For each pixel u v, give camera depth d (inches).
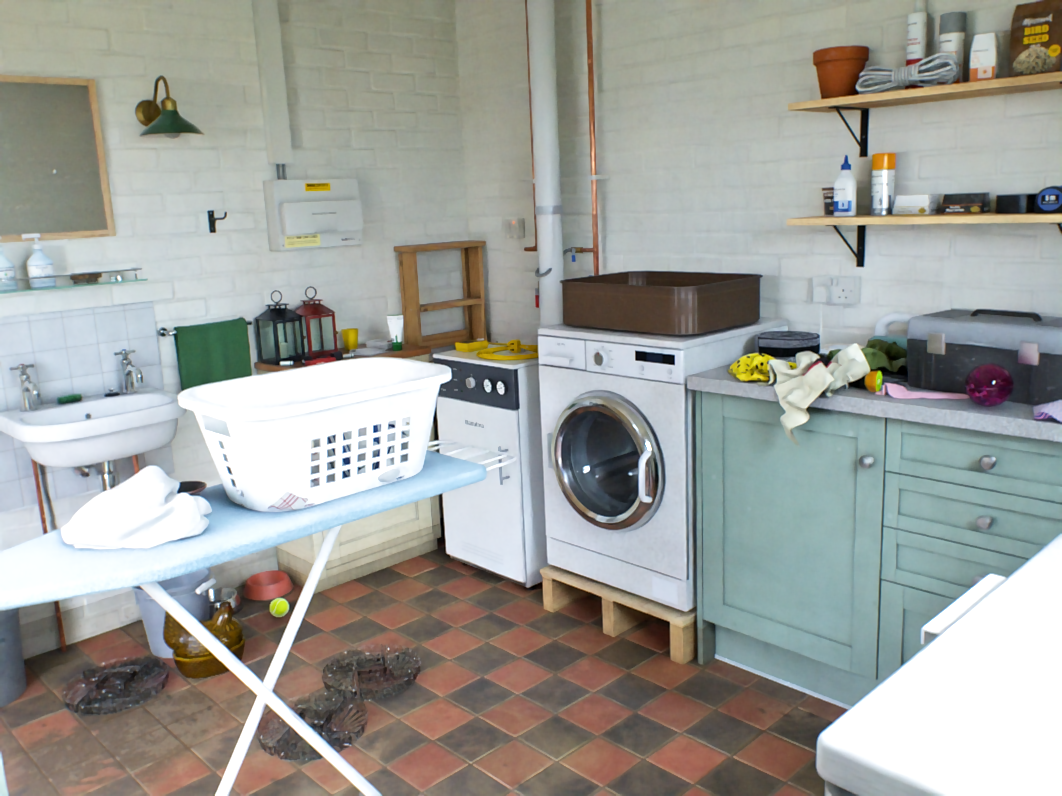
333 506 67.95
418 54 152.44
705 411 104.80
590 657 114.87
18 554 61.08
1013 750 37.42
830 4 109.76
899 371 99.95
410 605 132.12
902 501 89.98
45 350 117.88
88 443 108.59
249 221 135.27
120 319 123.87
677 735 97.81
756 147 120.01
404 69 150.73
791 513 99.32
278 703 71.45
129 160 122.58
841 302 113.60
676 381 105.94
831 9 109.63
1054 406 77.75
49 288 112.69
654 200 133.27
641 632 120.82
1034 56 91.30
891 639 93.07
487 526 136.17
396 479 73.10
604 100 136.75
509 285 158.80
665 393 107.61
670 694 105.61
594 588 120.70
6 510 116.93
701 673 109.93
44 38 113.90
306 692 109.64
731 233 125.11
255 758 96.92
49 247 117.13
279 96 134.09
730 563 106.41
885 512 91.13
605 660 114.04
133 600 130.13
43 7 113.44
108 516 61.42
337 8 141.21
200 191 129.83
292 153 138.74
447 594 135.12
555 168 136.66
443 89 156.66
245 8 131.08
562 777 91.46
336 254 146.13
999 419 80.23
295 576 140.86
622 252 139.43
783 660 106.18
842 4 108.73
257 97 133.86
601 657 114.80
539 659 114.96
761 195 120.74
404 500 70.67
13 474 117.00
